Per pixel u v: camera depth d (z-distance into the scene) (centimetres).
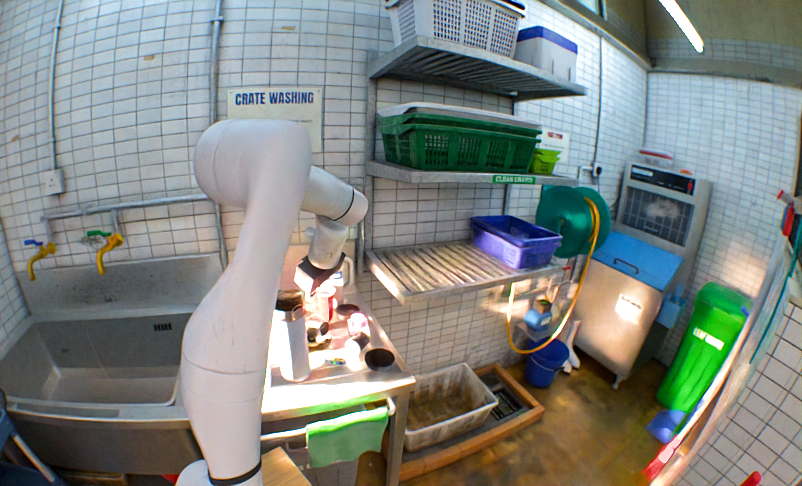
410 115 80.2
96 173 78.9
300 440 82.3
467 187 138.2
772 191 91.7
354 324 100.1
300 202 29.8
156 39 72.8
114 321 89.3
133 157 83.7
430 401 165.1
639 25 151.2
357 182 118.9
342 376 79.6
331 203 46.1
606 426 137.5
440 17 74.3
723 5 83.3
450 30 77.3
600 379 177.1
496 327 179.2
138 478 78.3
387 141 105.6
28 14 40.2
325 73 100.4
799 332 23.0
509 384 173.4
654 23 145.5
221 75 87.3
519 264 113.3
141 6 65.2
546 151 105.1
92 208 79.0
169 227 96.9
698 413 71.5
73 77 62.7
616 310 166.1
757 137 95.8
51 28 49.6
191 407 23.4
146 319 94.7
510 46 86.8
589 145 162.2
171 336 100.4
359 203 56.0
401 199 128.1
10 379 49.1
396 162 101.9
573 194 133.0
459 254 129.5
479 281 104.0
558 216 143.9
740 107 102.7
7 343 54.8
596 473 109.3
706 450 40.6
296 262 118.0
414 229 135.1
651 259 153.1
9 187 60.3
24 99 53.9
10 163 58.0
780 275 47.7
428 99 117.6
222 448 23.5
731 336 97.7
